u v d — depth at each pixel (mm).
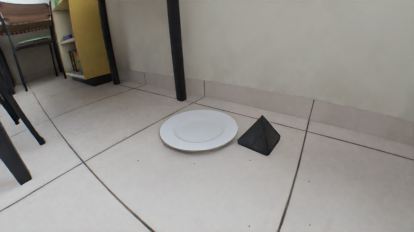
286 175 390
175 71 779
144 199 337
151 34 945
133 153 477
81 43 1020
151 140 537
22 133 569
